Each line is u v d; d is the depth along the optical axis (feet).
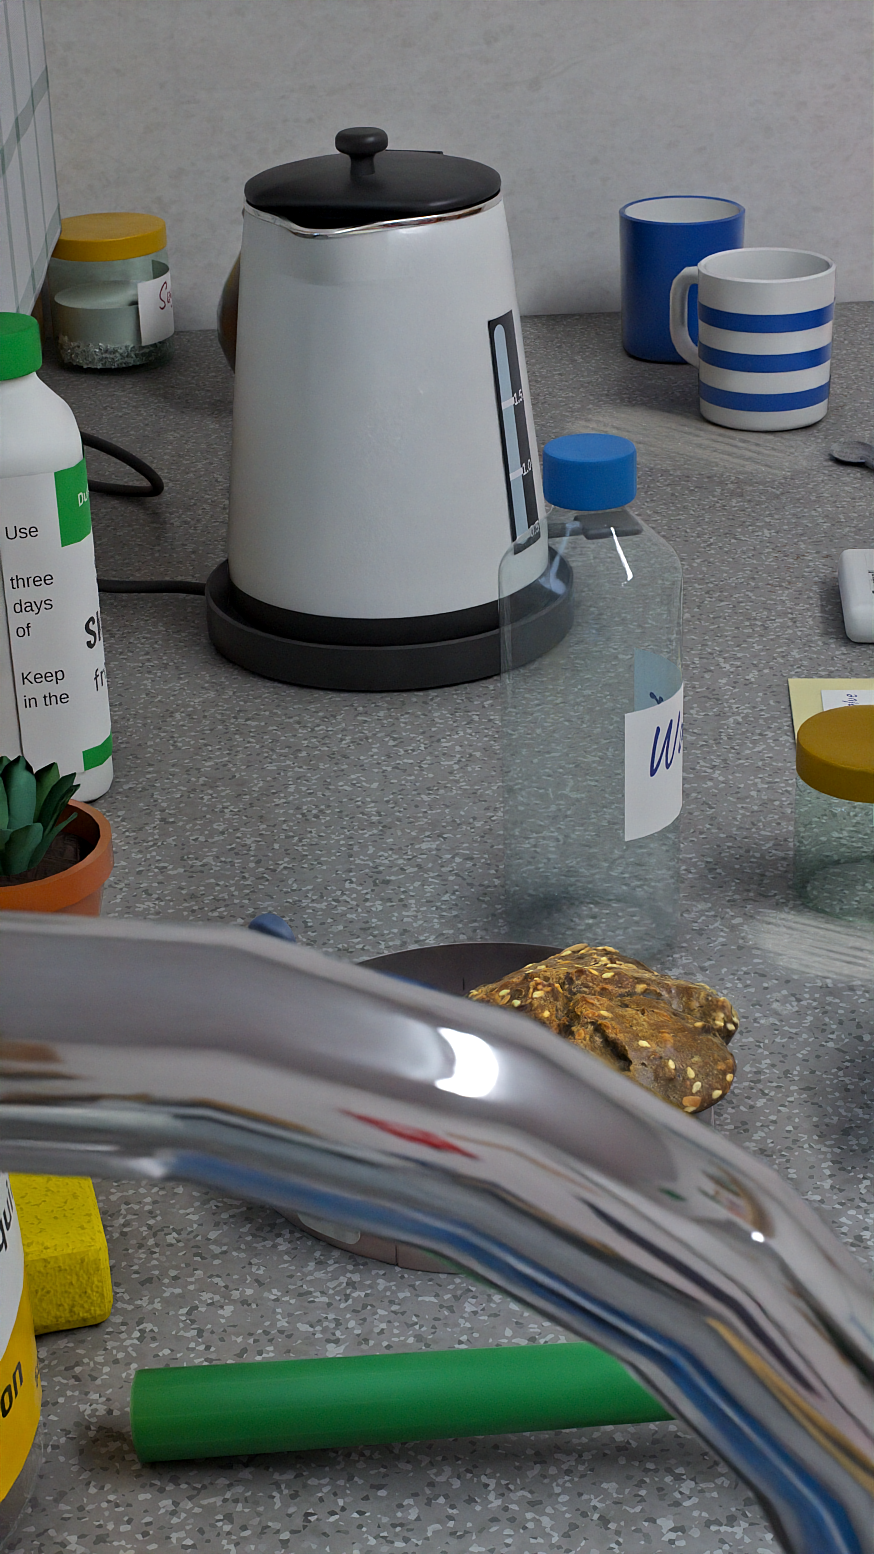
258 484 3.802
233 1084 0.681
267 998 0.691
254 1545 2.151
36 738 3.399
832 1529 0.761
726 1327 0.723
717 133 5.591
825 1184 2.607
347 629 3.796
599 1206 0.706
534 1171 0.700
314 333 3.645
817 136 5.604
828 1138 2.683
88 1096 0.679
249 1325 2.425
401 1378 2.189
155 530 4.486
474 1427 2.184
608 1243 0.709
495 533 3.802
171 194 5.591
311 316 3.638
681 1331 0.722
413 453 3.700
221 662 3.925
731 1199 0.726
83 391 5.283
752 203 5.663
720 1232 0.720
